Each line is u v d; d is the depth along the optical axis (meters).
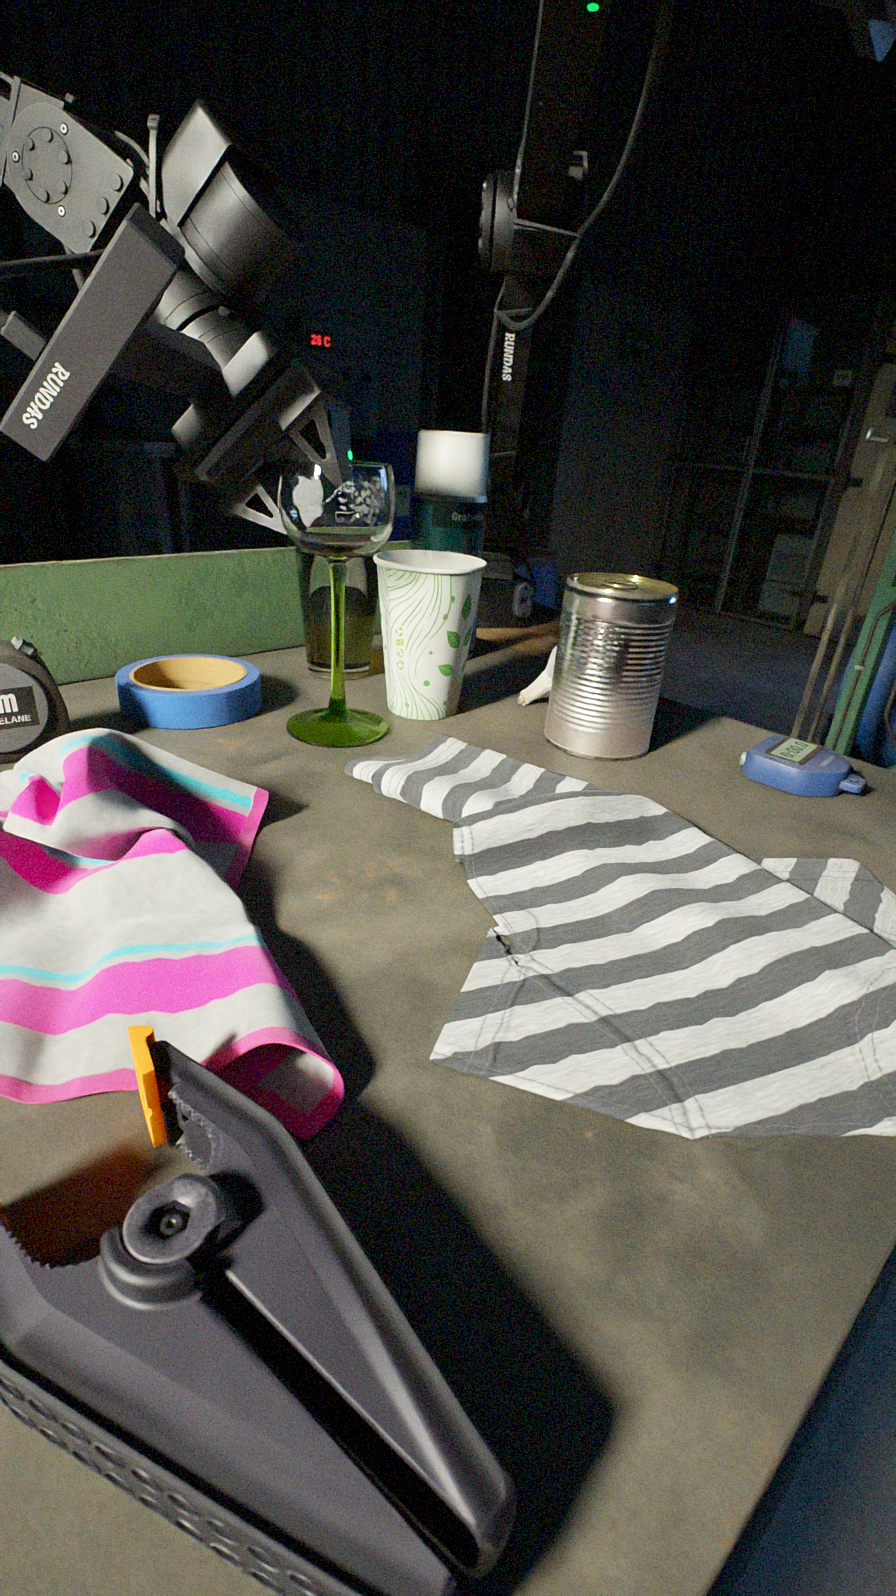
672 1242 0.198
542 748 0.508
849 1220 0.207
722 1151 0.225
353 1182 0.208
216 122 0.377
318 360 0.433
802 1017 0.275
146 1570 0.134
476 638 0.767
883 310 4.112
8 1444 0.149
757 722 3.234
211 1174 0.175
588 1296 0.184
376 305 3.279
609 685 0.472
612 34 3.661
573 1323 0.178
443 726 0.533
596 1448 0.155
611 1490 0.149
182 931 0.284
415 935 0.312
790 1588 0.750
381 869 0.357
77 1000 0.259
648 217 4.333
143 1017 0.247
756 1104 0.239
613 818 0.370
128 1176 0.205
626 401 4.685
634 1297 0.184
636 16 3.728
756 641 4.645
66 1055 0.238
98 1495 0.143
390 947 0.304
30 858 0.319
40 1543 0.136
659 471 5.214
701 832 0.387
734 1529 0.145
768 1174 0.219
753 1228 0.203
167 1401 0.134
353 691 0.590
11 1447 0.149
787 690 3.713
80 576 0.539
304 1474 0.126
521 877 0.351
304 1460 0.127
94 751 0.321
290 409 0.415
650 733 0.507
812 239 5.346
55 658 0.549
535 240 0.566
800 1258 0.196
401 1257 0.190
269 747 0.479
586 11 0.343
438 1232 0.196
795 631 4.996
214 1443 0.129
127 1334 0.143
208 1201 0.162
